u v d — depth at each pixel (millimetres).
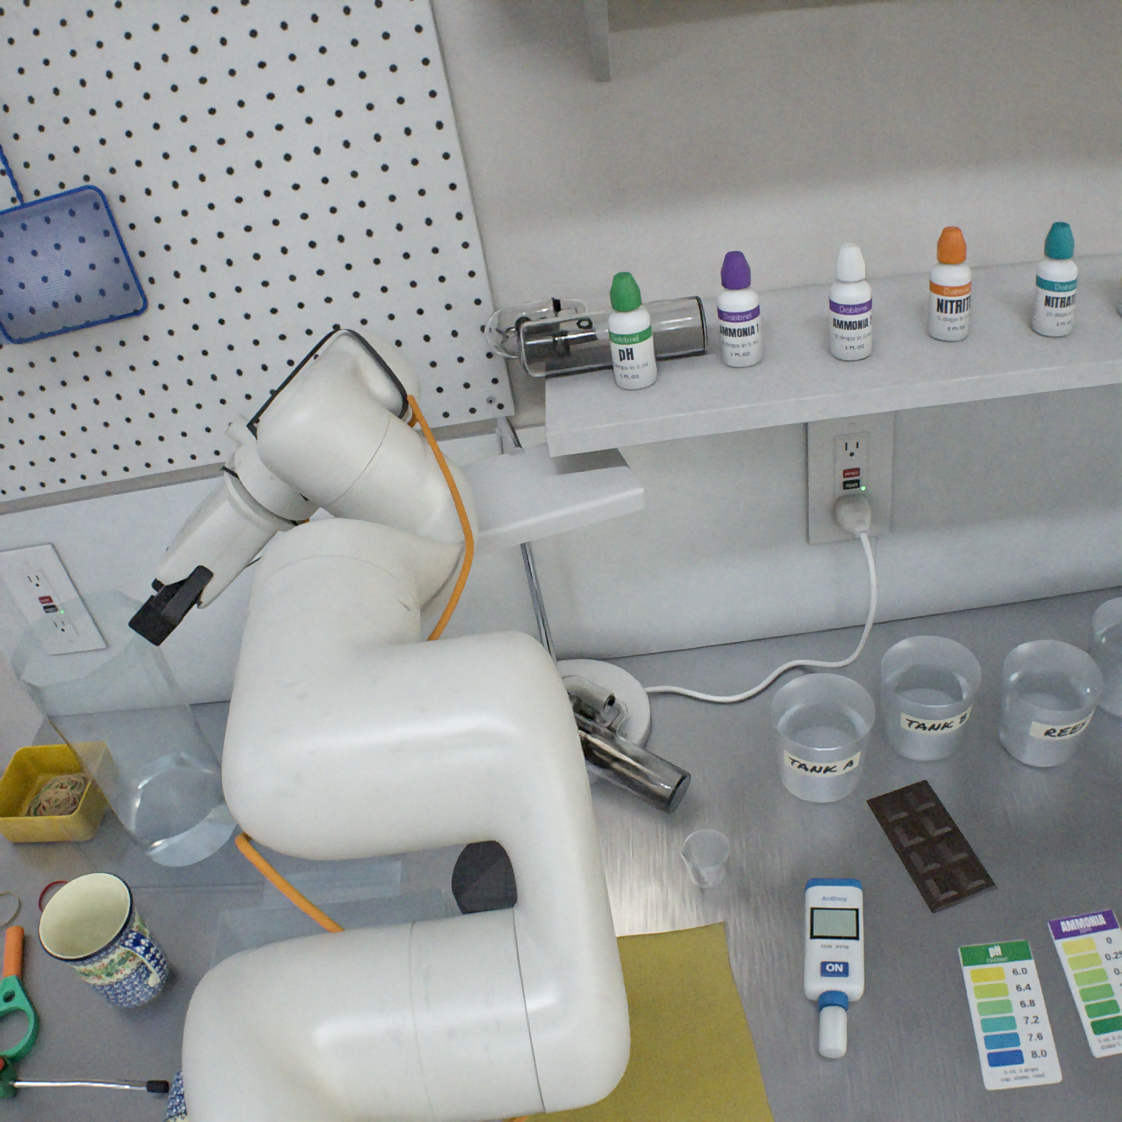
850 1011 683
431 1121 331
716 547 967
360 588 420
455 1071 324
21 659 1083
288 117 714
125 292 801
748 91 713
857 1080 637
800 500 932
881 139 730
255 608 425
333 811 348
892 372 660
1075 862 739
